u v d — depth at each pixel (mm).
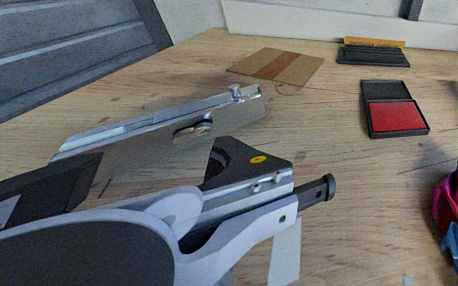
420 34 593
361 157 233
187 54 378
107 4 418
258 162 97
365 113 305
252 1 475
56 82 360
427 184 216
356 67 439
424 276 149
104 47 419
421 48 626
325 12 506
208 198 71
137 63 329
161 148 192
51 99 348
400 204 193
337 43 552
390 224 176
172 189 56
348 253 154
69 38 367
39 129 204
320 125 268
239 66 363
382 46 513
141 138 176
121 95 261
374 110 297
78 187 85
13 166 171
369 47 494
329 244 157
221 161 108
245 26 492
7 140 189
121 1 444
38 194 73
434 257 160
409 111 308
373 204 189
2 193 64
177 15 501
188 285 51
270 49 446
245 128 245
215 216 67
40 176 75
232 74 343
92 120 222
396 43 515
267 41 490
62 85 366
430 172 230
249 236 66
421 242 168
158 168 188
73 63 373
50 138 197
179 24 513
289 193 84
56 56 350
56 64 351
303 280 137
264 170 90
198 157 203
